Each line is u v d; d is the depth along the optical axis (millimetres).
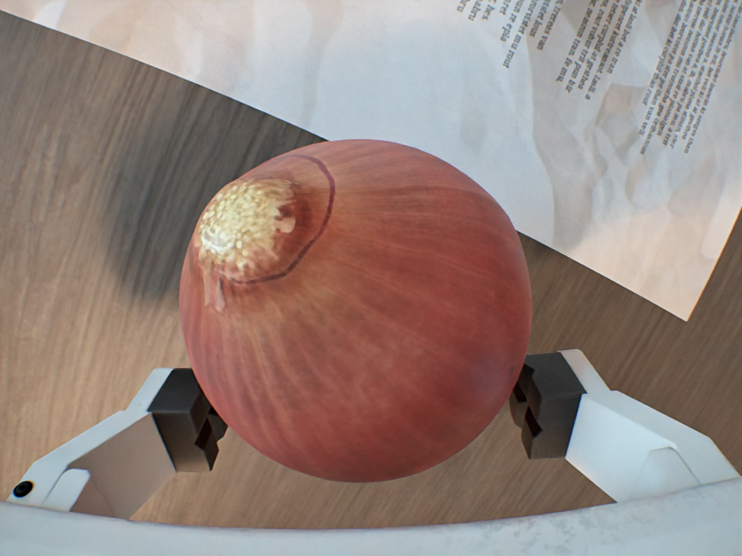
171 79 105
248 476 143
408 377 58
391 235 58
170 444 83
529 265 139
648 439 66
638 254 146
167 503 141
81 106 102
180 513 143
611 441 73
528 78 121
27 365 118
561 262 141
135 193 111
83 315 117
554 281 143
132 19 98
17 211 106
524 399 92
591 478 79
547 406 79
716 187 145
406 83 116
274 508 149
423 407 61
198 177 113
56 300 115
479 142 124
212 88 107
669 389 170
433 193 64
